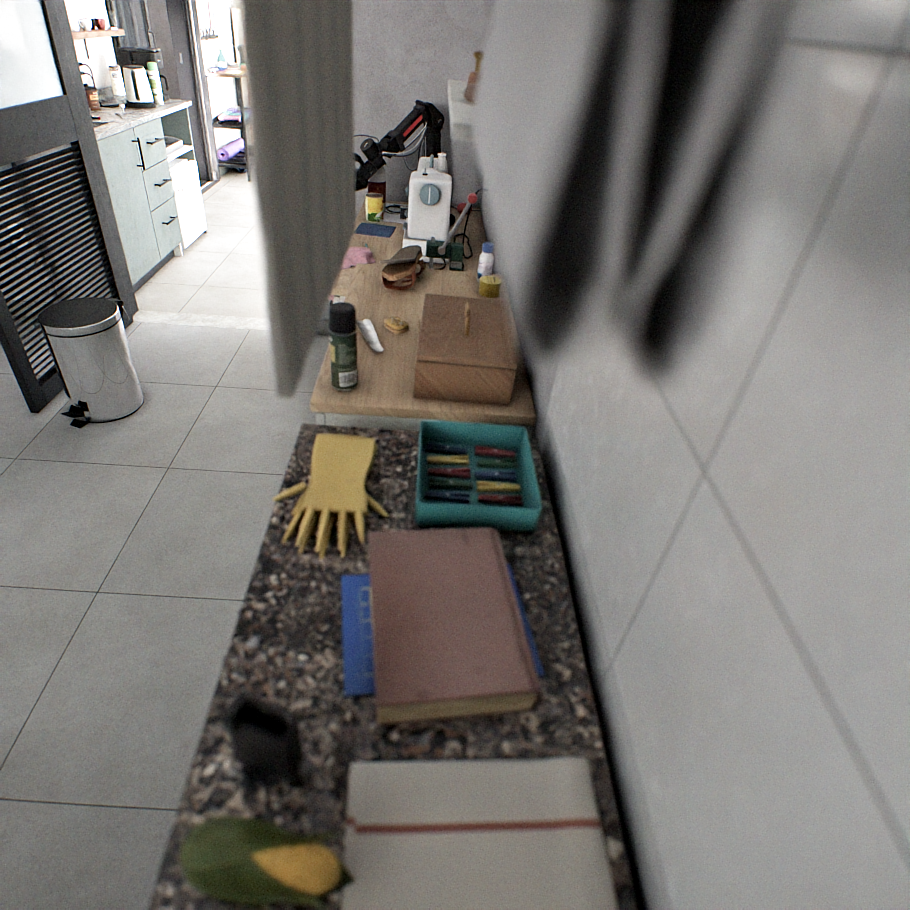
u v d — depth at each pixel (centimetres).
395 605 69.5
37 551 179.6
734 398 43.4
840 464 31.9
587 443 80.6
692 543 48.7
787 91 38.1
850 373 31.5
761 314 40.4
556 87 14.0
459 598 71.2
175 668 153.7
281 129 36.9
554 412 101.2
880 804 27.1
